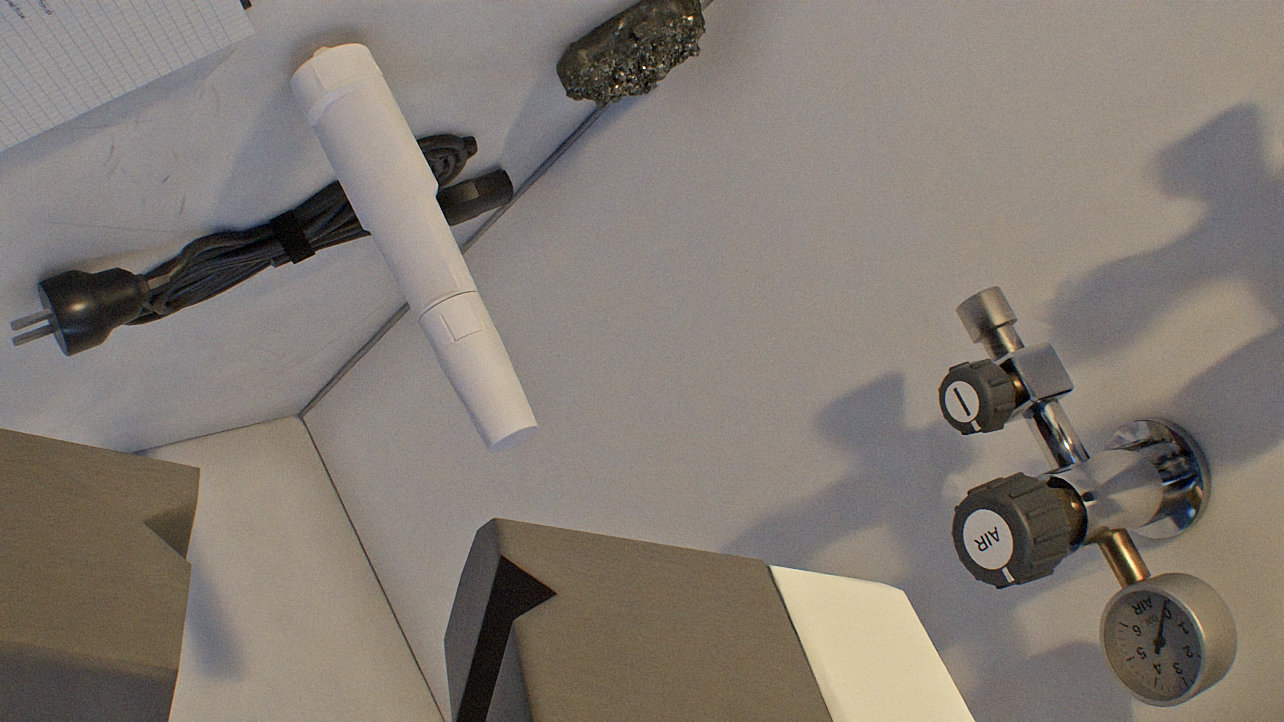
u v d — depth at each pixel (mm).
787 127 1112
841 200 1096
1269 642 972
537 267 1256
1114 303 998
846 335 1108
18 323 1051
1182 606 925
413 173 957
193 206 1073
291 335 1297
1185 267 970
